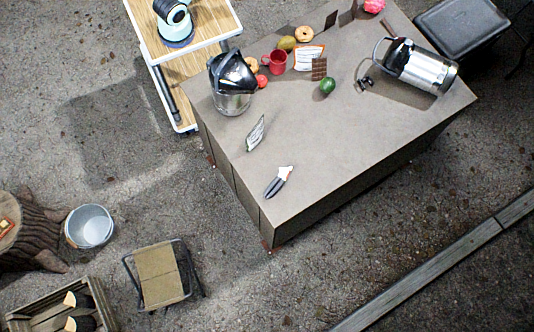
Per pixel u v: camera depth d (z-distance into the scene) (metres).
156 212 2.941
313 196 2.002
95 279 2.687
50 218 2.805
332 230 2.915
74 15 3.394
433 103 2.145
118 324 2.714
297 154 2.061
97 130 3.113
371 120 2.116
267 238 2.517
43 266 2.752
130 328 2.725
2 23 3.368
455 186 3.007
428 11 2.719
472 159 3.071
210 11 2.265
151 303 2.395
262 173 2.032
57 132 3.106
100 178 3.008
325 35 2.254
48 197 2.966
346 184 2.157
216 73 1.788
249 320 2.744
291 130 2.097
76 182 2.999
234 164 2.044
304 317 2.752
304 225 2.567
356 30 2.265
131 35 3.345
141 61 3.279
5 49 3.301
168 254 2.486
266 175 2.029
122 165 3.037
